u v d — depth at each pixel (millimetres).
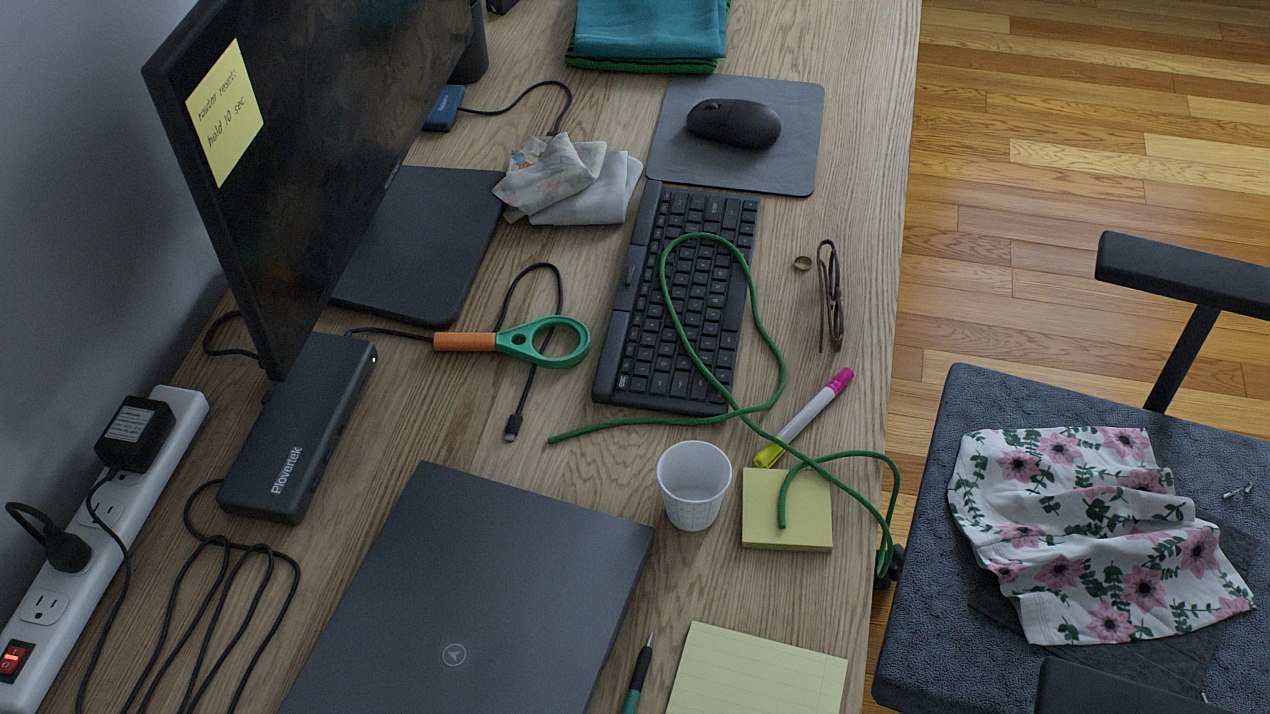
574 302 1119
